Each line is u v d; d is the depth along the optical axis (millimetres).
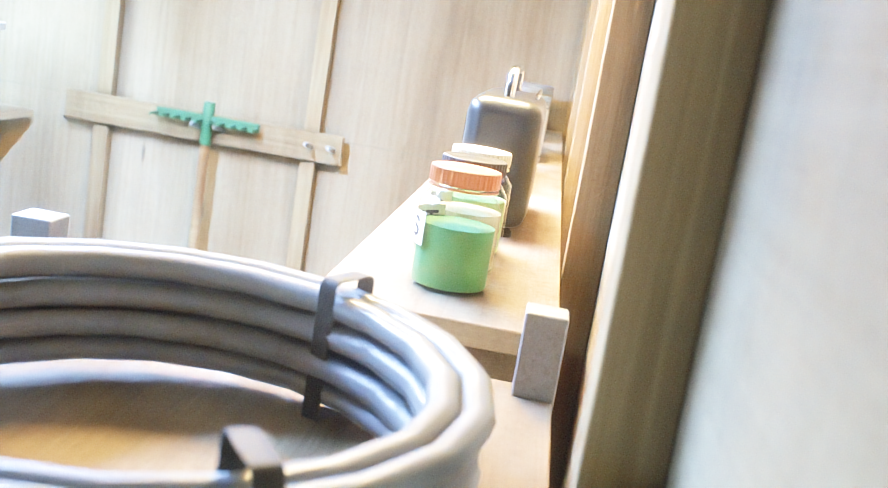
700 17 410
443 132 2876
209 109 2820
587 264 1037
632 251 429
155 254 598
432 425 433
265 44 2888
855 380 230
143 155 2985
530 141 1119
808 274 284
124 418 558
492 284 921
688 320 432
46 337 581
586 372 997
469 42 2825
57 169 3021
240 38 2893
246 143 2883
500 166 932
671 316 432
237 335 606
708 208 423
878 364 218
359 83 2878
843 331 245
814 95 314
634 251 429
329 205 2950
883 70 251
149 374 626
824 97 301
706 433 382
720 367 378
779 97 362
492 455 593
